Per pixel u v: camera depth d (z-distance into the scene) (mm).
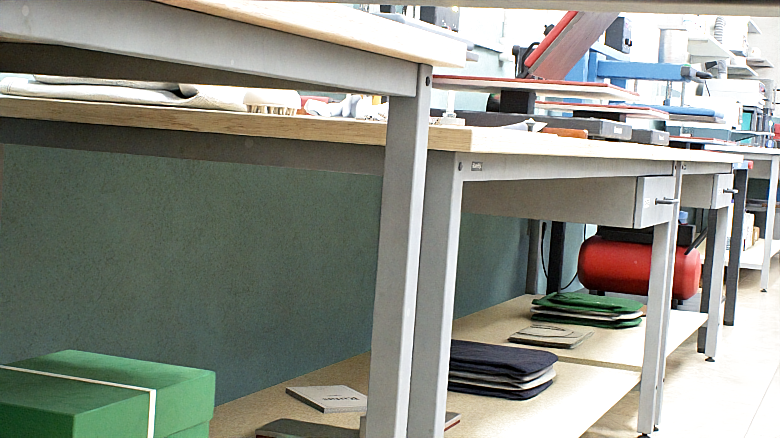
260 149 1706
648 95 7569
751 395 4209
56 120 1781
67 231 2189
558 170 2155
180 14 955
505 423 2716
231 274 2773
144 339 2459
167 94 1787
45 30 804
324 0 437
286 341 3073
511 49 4544
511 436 2600
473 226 4449
